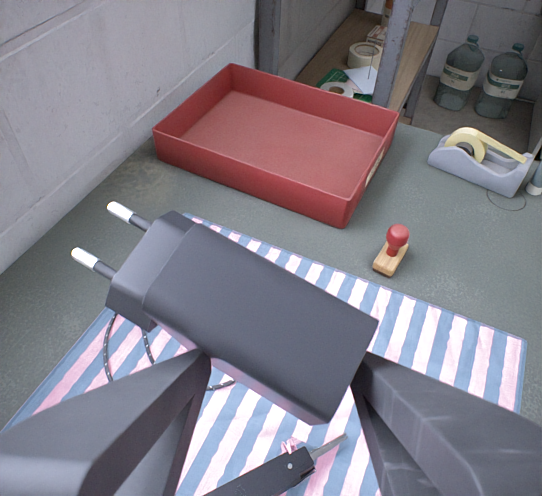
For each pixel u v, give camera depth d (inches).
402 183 30.38
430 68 99.11
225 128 33.40
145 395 3.79
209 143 32.16
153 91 32.35
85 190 29.21
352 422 19.82
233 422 19.64
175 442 4.44
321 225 27.56
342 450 19.06
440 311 23.78
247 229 27.12
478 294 24.64
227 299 4.66
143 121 32.35
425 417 3.36
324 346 4.48
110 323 22.35
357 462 18.76
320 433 19.48
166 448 4.39
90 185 29.49
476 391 20.98
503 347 22.54
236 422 19.65
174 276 4.76
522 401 20.79
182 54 34.10
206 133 32.91
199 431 19.34
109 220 27.17
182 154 29.35
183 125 32.28
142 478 4.14
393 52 39.27
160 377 4.25
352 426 19.71
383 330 22.91
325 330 4.53
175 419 4.66
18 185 24.24
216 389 20.57
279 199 28.00
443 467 2.99
